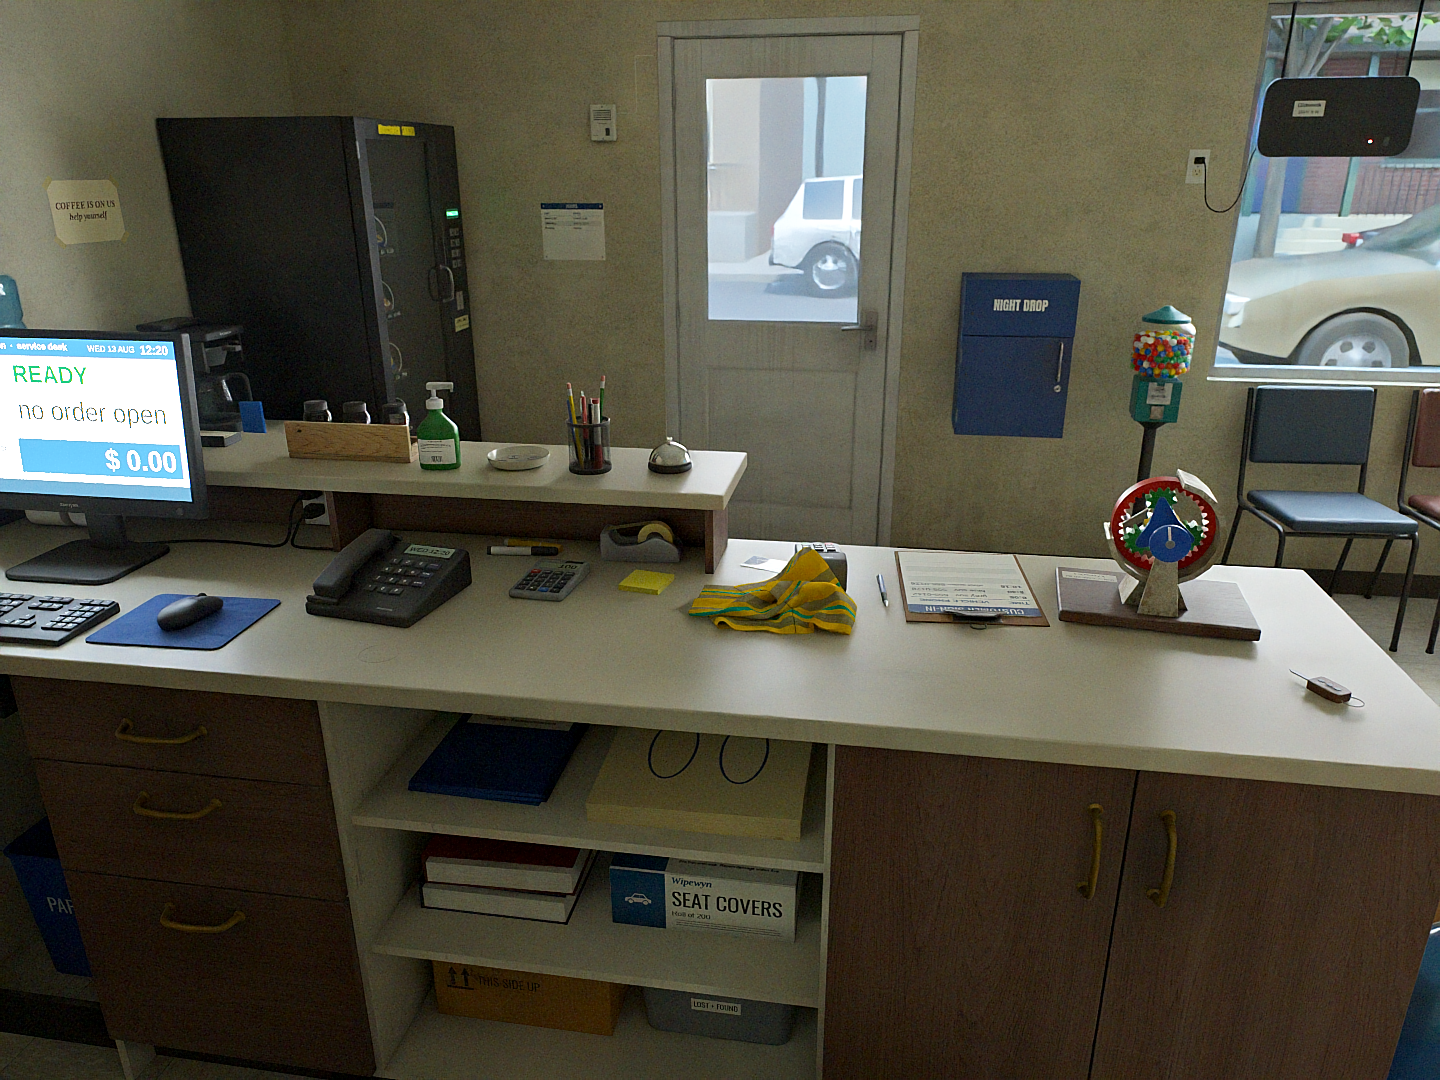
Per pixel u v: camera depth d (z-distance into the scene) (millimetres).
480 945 1709
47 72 2908
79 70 3020
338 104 4052
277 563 1899
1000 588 1765
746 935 1720
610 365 4238
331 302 3443
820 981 1558
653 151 3917
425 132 3705
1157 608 1604
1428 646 3556
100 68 3098
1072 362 3931
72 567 1850
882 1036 1549
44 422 1808
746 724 1371
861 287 3981
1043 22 3555
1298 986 1399
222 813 1613
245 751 1562
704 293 4090
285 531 2067
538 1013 1860
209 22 3568
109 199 3159
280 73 3987
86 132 3058
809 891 1834
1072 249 3792
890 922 1474
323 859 1612
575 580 1780
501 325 4256
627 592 1764
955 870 1426
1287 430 3770
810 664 1506
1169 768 1292
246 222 3395
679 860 1731
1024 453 4082
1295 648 1551
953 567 1858
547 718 1420
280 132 3272
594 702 1401
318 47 3989
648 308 4130
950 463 4145
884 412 4132
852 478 4256
